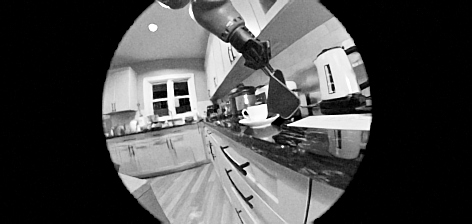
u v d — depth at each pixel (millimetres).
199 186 1103
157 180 1209
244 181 296
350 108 179
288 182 123
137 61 1709
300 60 575
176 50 1898
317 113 239
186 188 1062
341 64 221
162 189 1004
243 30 226
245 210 350
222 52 1072
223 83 1303
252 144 163
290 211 117
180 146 1560
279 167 140
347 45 299
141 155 1235
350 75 208
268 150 125
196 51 2147
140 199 89
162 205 722
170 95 2085
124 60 1458
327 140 82
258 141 145
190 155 1608
